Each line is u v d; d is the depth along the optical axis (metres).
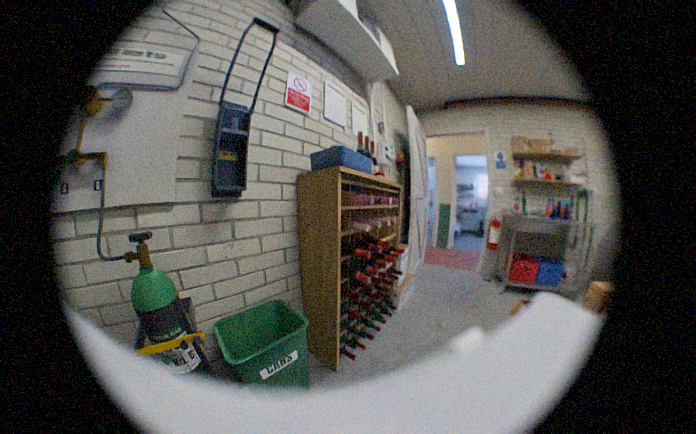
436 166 3.017
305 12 0.438
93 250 0.150
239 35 0.362
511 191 1.380
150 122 0.245
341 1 0.396
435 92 1.544
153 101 0.230
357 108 1.046
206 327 0.434
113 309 0.179
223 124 0.433
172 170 0.334
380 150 1.302
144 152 0.254
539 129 0.933
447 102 1.599
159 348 0.187
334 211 0.589
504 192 1.447
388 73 0.956
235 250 0.540
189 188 0.396
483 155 2.337
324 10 0.433
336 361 0.677
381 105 1.384
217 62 0.350
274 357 0.413
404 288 1.238
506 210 1.437
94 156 0.117
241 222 0.554
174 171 0.339
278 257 0.691
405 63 1.163
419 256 2.073
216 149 0.387
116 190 0.202
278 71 0.556
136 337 0.165
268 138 0.596
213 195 0.450
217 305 0.477
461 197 5.125
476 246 3.024
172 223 0.362
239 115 0.470
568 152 0.635
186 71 0.267
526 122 1.042
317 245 0.670
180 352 0.242
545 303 0.067
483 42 0.569
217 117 0.423
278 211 0.677
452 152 2.753
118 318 0.186
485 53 0.672
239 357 0.493
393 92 1.661
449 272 1.918
